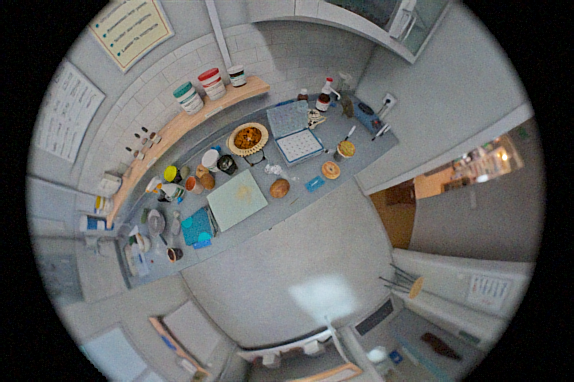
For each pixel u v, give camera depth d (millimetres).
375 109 677
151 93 154
